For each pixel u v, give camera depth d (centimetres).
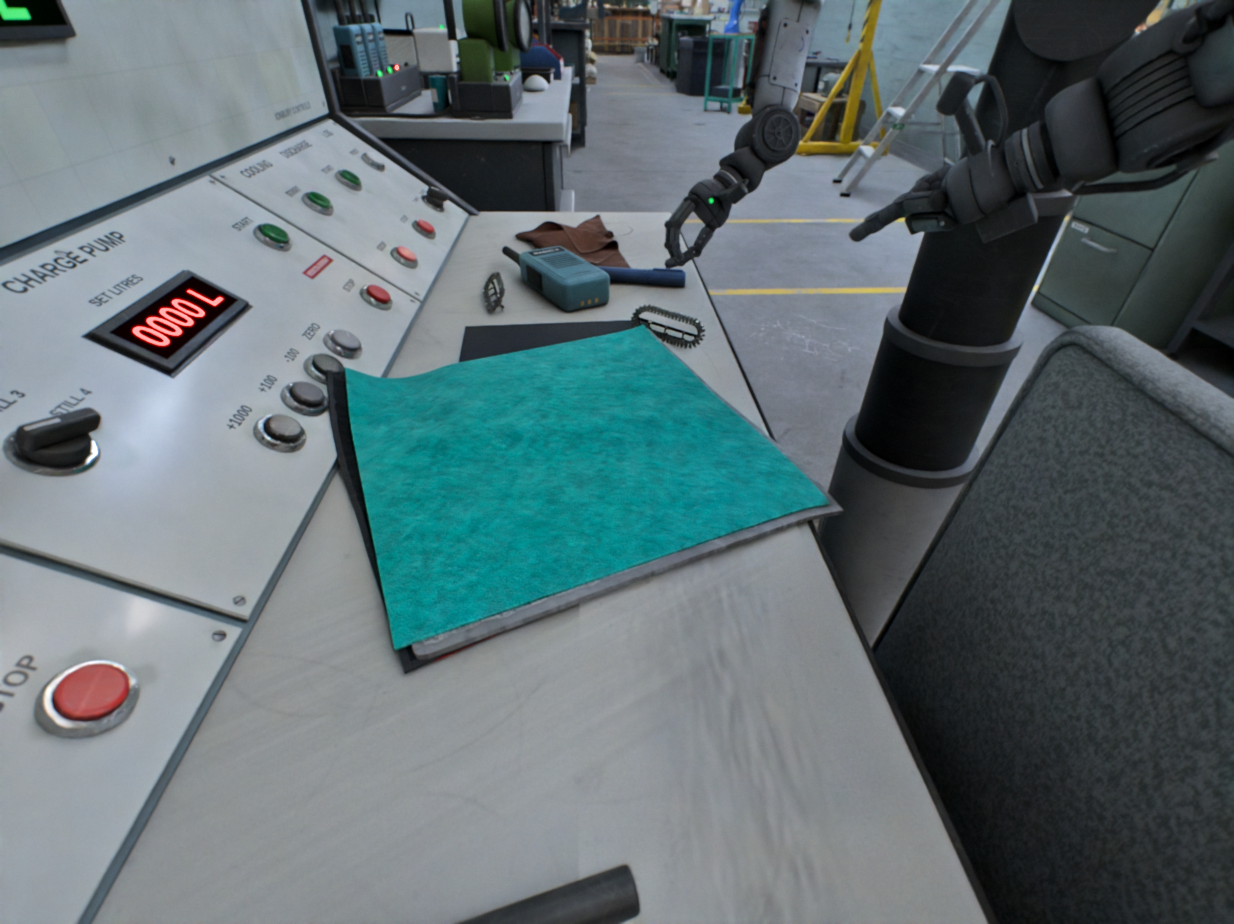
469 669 30.1
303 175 68.8
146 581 30.0
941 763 38.1
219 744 27.0
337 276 58.9
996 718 33.5
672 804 25.2
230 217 54.8
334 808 24.9
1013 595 32.7
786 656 31.0
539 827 24.4
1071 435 30.5
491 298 68.4
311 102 79.9
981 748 34.6
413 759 26.5
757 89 69.3
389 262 67.3
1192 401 25.6
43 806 22.8
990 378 62.0
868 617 82.9
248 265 51.6
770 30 67.9
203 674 28.8
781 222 367.0
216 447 37.5
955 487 69.8
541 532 36.7
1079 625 28.5
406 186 85.5
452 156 117.4
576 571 34.2
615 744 27.2
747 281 286.5
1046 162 36.1
